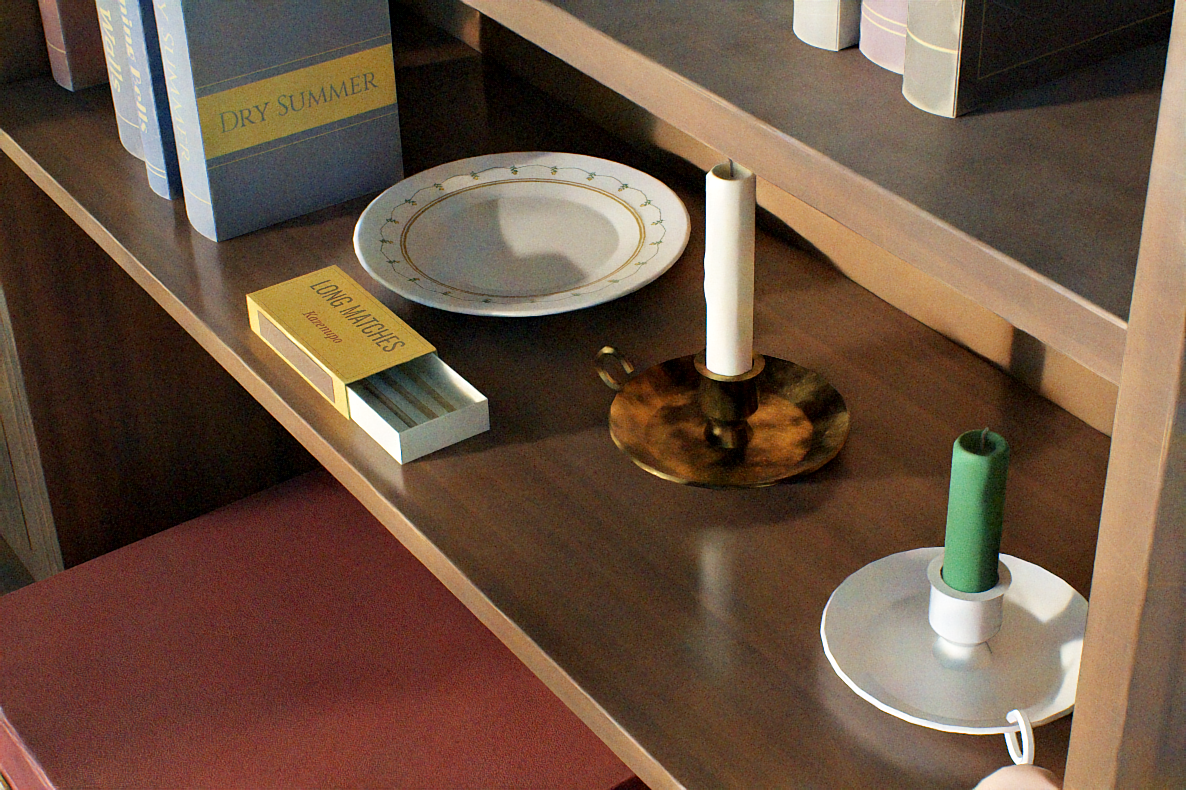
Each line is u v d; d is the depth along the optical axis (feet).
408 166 3.918
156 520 5.044
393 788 4.006
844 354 3.306
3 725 4.238
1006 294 1.657
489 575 2.845
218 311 3.475
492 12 2.223
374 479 3.047
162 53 3.574
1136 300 1.515
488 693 4.232
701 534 2.911
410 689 4.249
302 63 3.612
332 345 3.242
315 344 3.246
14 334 4.575
